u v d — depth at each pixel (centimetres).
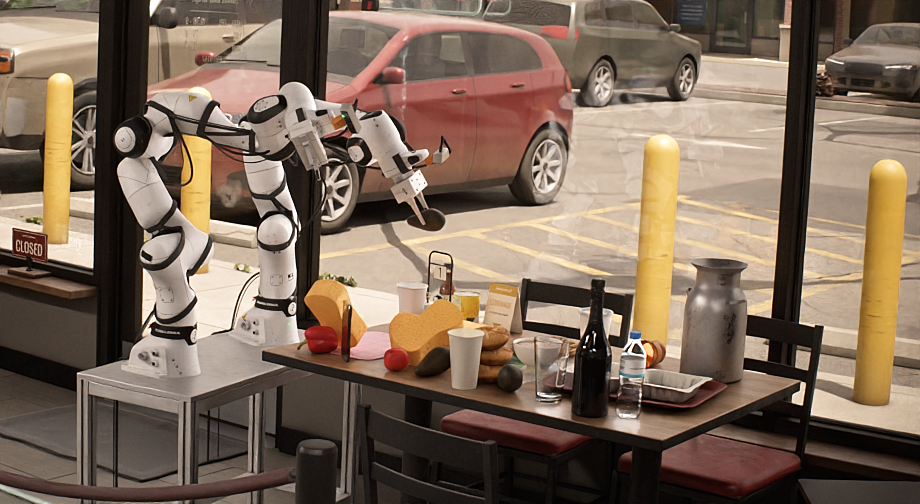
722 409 385.9
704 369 410.8
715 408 386.8
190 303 447.3
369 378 410.1
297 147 420.6
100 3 648.8
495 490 327.0
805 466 467.5
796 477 449.4
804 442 450.1
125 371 450.3
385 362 413.9
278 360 429.1
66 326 670.9
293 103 430.7
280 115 430.2
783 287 471.6
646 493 401.5
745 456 443.7
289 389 594.3
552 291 507.0
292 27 585.5
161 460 577.4
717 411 383.9
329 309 429.0
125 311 659.4
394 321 433.5
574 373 377.3
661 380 404.1
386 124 448.0
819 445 460.6
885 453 453.0
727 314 408.7
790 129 467.6
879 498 408.9
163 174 454.4
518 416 382.3
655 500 402.9
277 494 547.4
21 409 635.9
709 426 376.4
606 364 374.5
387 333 458.3
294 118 426.2
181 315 445.5
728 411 384.3
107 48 647.5
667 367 428.8
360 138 452.0
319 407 585.7
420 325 423.7
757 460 441.0
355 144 452.6
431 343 421.5
